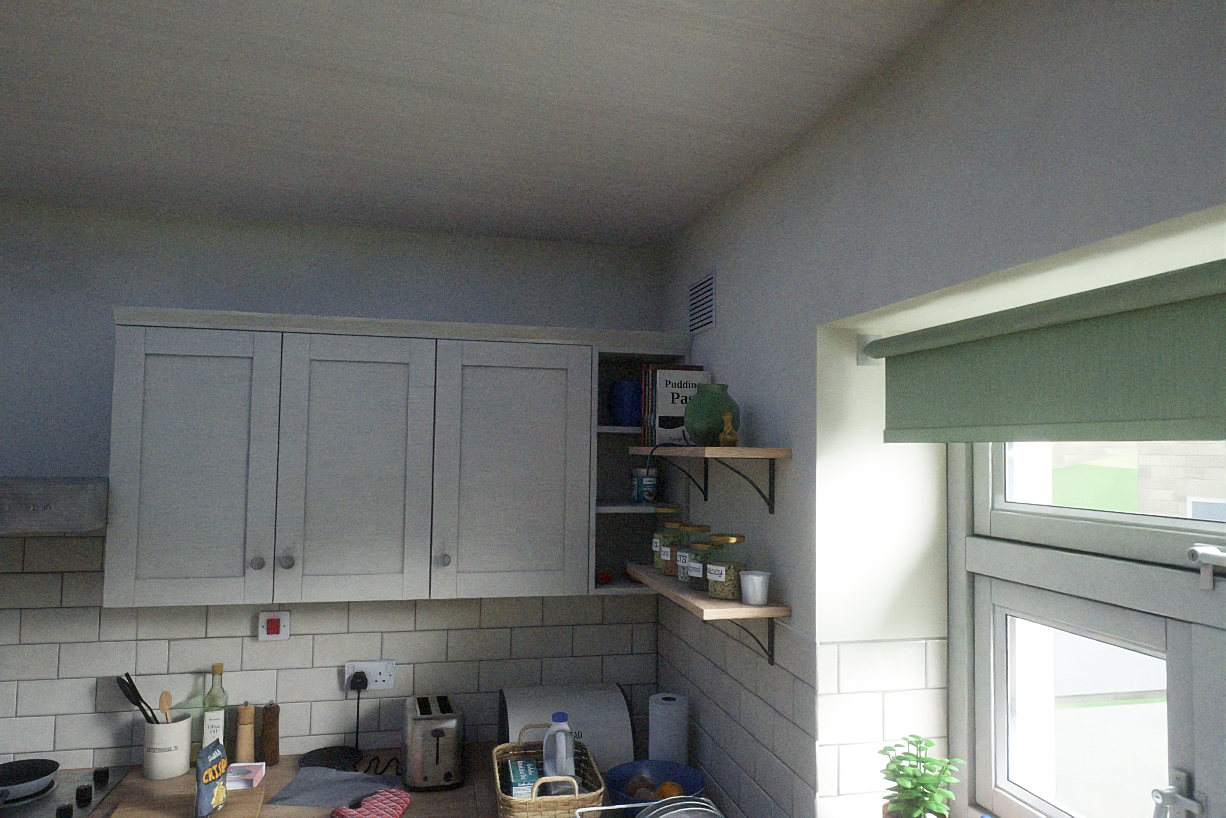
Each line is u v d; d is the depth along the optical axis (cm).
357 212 243.5
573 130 178.3
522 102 164.2
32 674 233.5
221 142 188.5
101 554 239.1
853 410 170.3
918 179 135.5
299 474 221.1
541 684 266.3
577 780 203.0
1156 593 124.1
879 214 146.9
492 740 261.7
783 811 179.1
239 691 245.5
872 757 167.7
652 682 274.5
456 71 151.1
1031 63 110.6
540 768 232.5
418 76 153.3
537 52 143.4
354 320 224.1
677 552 209.4
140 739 238.9
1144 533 128.3
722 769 214.4
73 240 241.0
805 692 170.1
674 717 227.0
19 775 223.9
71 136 186.2
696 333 242.6
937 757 171.0
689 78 152.5
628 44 140.0
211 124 177.9
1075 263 110.4
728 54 143.1
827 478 168.2
